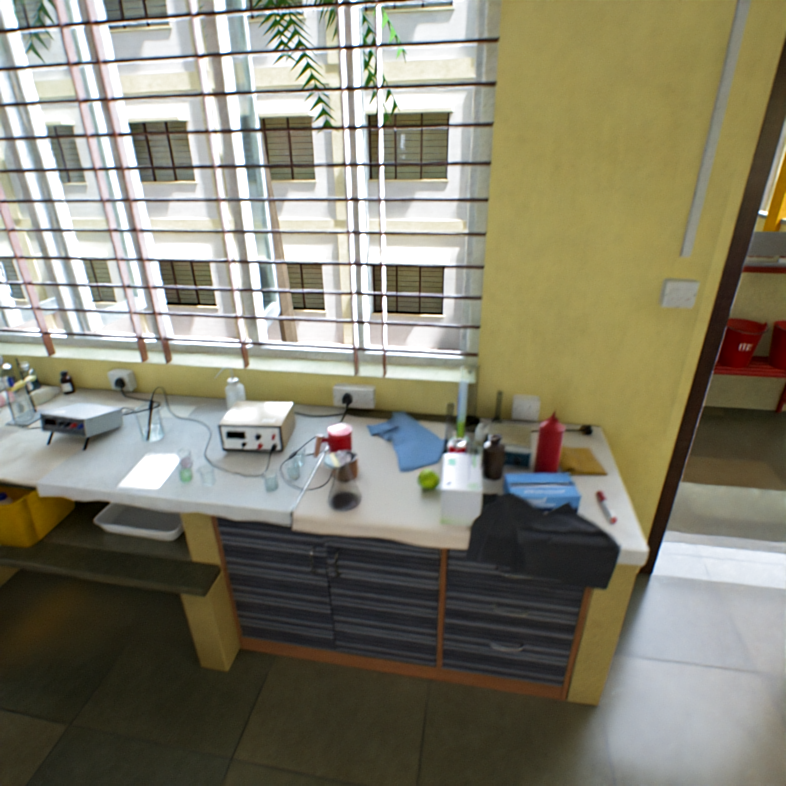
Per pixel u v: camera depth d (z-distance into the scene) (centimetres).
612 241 168.4
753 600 211.9
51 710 174.1
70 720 170.9
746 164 151.8
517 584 155.0
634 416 194.5
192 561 176.9
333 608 175.2
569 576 145.5
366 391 205.8
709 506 267.7
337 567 161.4
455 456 157.3
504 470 172.3
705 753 158.6
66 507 198.6
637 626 201.7
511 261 177.2
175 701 176.8
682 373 183.7
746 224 158.5
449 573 158.1
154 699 177.5
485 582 157.0
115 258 206.4
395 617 171.6
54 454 185.3
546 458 163.8
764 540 243.9
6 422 208.0
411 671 183.4
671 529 252.3
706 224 161.0
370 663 185.6
